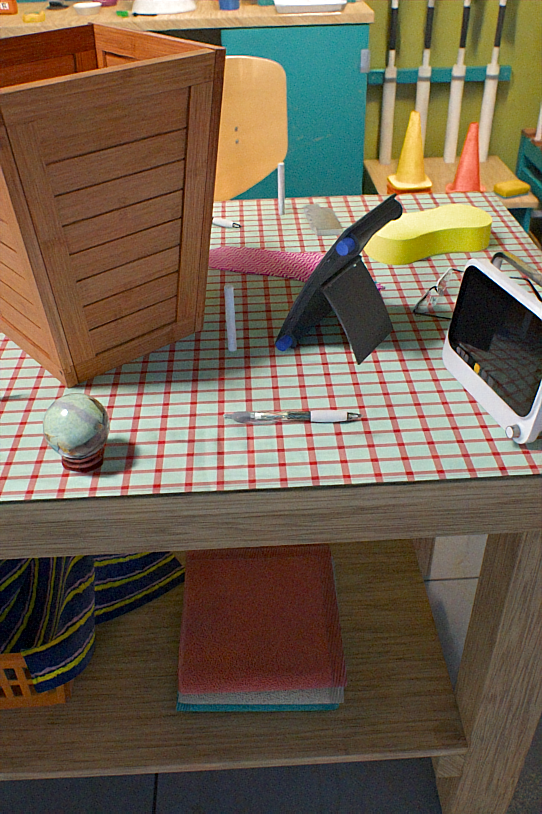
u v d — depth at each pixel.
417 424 0.739
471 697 1.006
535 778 1.252
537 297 0.919
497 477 0.684
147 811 1.224
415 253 1.026
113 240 0.747
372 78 2.667
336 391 0.788
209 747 1.040
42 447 0.724
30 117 0.617
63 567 1.145
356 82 2.270
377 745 1.036
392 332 0.883
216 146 0.765
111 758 1.030
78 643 1.025
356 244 0.740
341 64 2.237
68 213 0.695
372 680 1.120
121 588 1.262
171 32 2.561
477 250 1.056
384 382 0.800
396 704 1.087
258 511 0.689
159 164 0.734
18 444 0.729
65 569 1.131
